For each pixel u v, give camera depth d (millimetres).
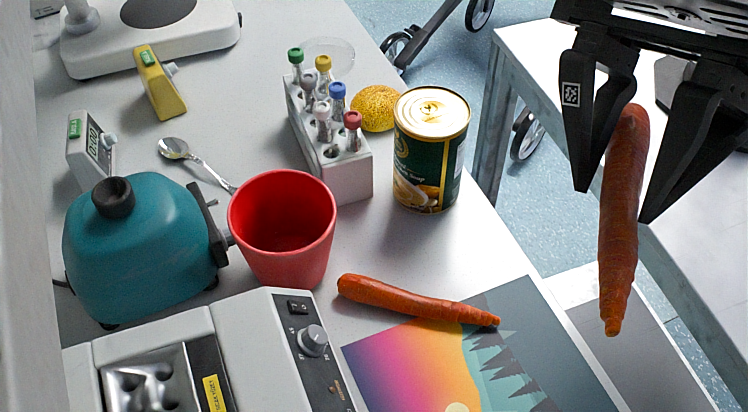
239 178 773
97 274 585
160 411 492
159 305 634
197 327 542
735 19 284
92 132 746
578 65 338
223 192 760
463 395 594
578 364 610
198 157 797
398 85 877
